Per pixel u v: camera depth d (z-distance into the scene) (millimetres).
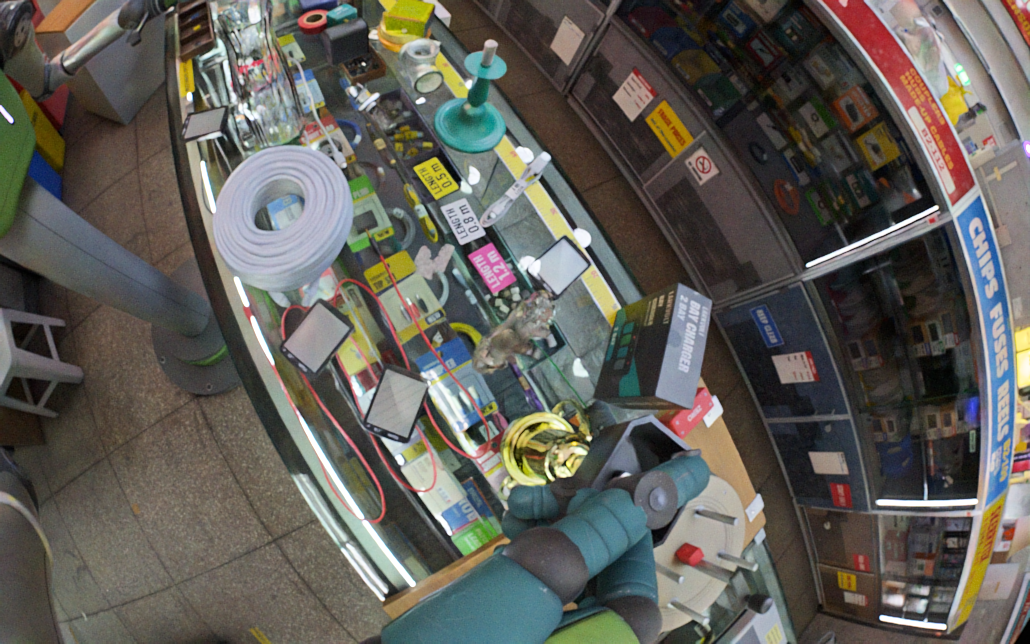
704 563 334
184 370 1070
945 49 1881
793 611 1415
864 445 1038
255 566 994
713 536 384
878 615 901
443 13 574
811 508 1430
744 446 1577
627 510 85
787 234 1128
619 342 441
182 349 1008
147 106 1270
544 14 1488
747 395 1648
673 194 1523
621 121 1568
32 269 325
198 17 434
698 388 446
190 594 863
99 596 654
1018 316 346
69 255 402
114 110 1083
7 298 662
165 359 1055
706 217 1426
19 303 752
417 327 422
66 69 314
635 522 83
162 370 1080
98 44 333
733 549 386
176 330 921
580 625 63
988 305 439
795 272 1144
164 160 1249
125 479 914
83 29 593
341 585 1061
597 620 64
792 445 1424
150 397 1039
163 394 1060
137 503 905
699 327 356
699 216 1457
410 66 467
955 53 1712
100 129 1164
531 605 63
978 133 2040
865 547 1071
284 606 974
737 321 1495
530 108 1743
